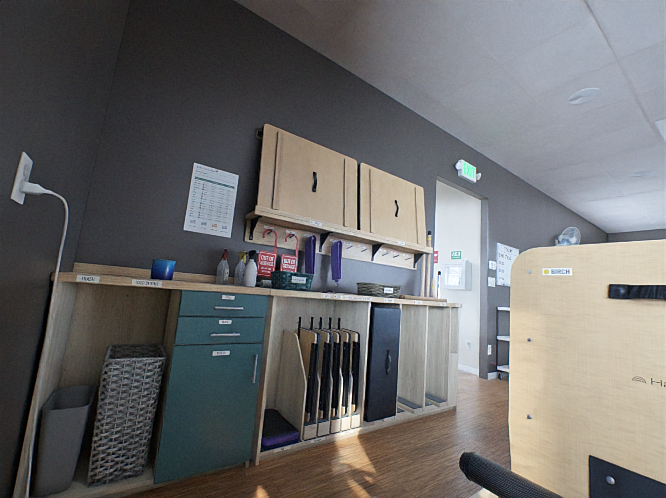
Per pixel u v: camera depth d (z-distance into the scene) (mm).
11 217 672
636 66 2268
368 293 2078
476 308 3844
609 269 582
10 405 881
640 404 515
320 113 2372
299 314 2107
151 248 1636
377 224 2473
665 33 1979
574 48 2164
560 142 3407
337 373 1806
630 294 545
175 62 1774
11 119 591
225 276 1747
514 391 679
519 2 1870
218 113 1902
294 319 2082
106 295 1486
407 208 2746
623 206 5239
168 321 1552
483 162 3829
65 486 1104
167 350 1418
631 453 512
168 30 1763
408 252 2840
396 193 2692
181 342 1300
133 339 1538
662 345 506
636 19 1904
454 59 2365
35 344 1035
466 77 2545
